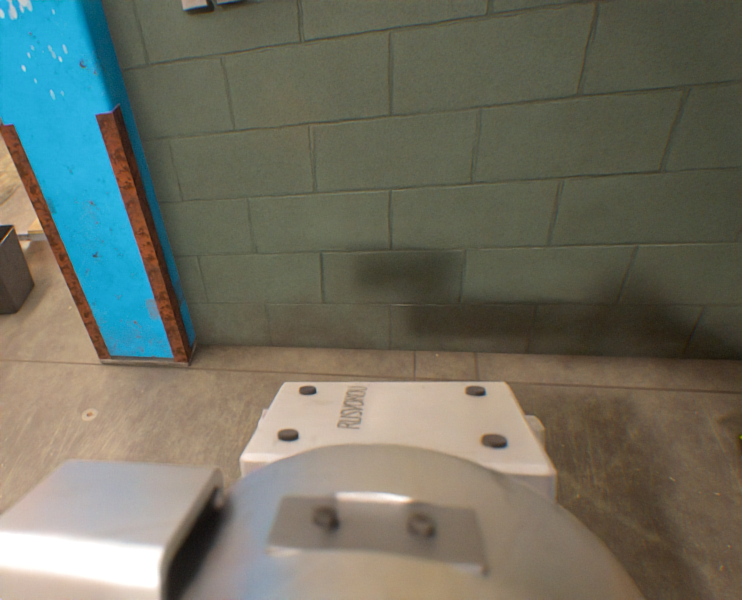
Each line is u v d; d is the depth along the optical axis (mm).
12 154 1729
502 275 1702
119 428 2004
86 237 1873
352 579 76
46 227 1886
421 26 1335
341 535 88
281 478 112
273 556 86
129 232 1812
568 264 1625
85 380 2227
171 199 1832
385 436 164
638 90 1306
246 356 2135
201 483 110
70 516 103
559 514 104
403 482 100
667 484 1462
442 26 1324
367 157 1574
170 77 1571
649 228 1501
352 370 1972
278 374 2032
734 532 1347
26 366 2369
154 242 1830
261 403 1950
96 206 1779
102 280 1983
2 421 2157
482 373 1845
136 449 1918
